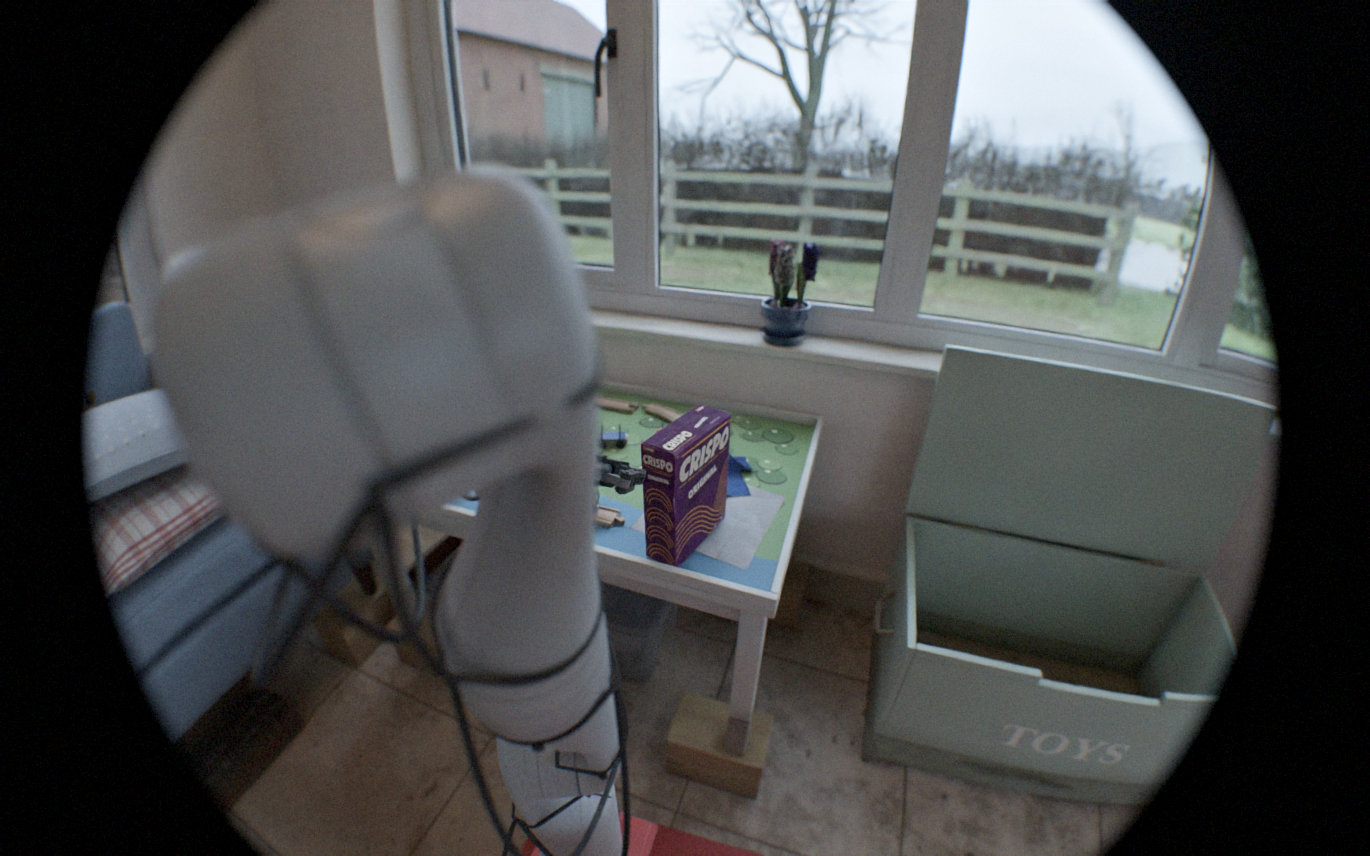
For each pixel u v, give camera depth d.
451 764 1.069
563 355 0.133
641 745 1.130
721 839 0.955
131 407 0.788
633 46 1.126
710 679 1.283
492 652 0.228
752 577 0.803
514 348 0.122
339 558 0.115
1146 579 1.063
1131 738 0.820
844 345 1.231
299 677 1.225
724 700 1.232
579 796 0.446
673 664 1.320
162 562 0.804
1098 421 0.990
